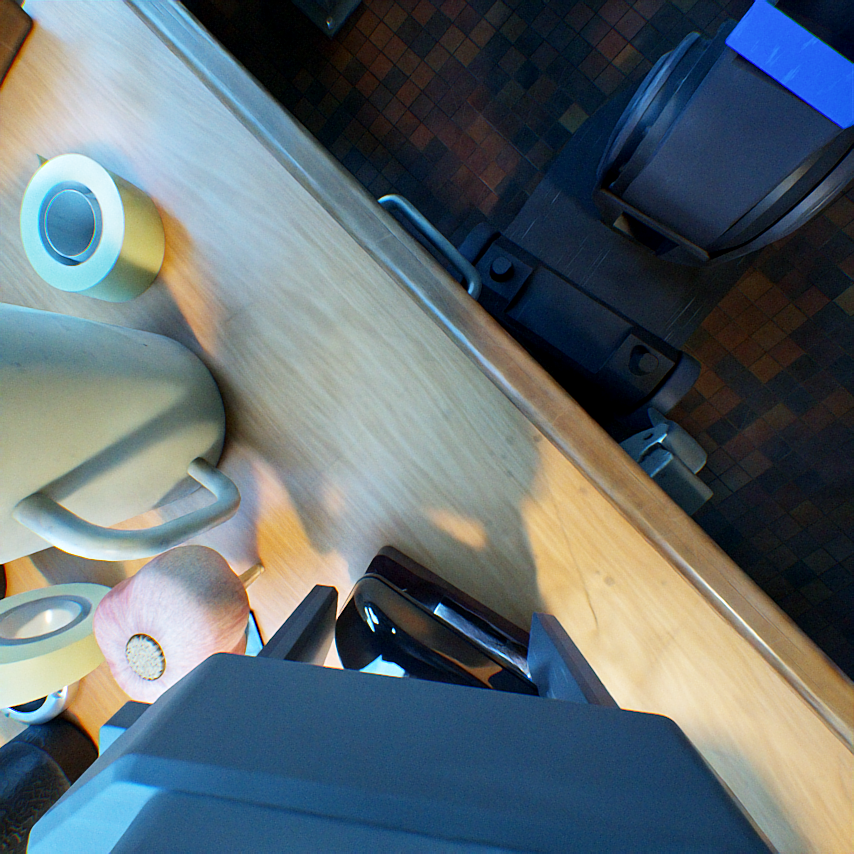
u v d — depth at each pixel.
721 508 0.925
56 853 0.052
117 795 0.051
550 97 0.923
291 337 0.156
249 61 1.076
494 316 0.839
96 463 0.109
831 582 0.890
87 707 0.200
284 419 0.160
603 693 0.089
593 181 0.771
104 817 0.051
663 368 0.736
